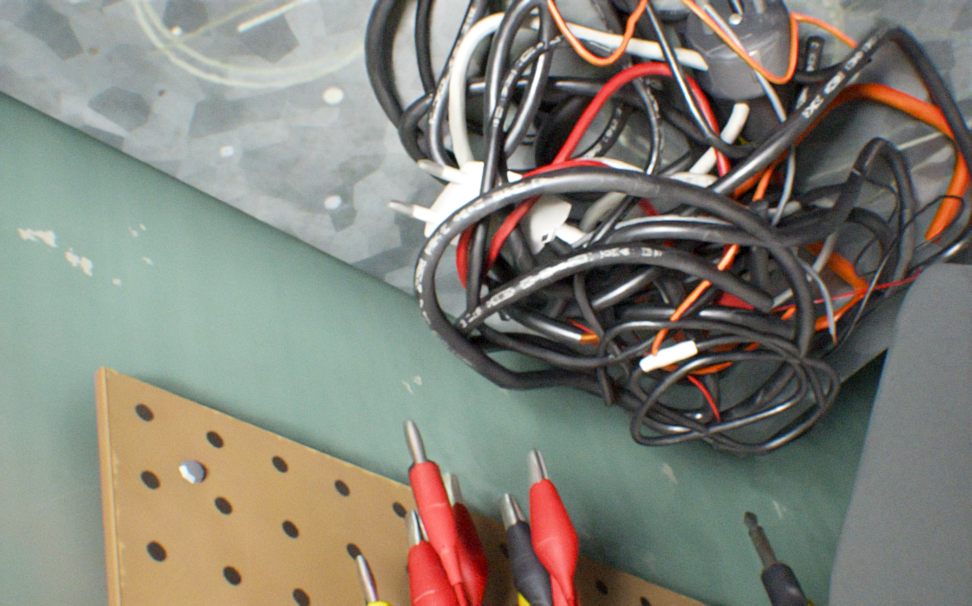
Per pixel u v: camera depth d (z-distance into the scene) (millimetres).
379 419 575
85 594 417
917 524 69
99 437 443
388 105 557
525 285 513
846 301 713
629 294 545
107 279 513
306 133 575
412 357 621
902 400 72
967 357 66
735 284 536
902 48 587
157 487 440
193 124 561
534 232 541
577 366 555
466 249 517
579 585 568
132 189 557
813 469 851
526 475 625
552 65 578
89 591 419
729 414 604
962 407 66
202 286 549
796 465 837
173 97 551
